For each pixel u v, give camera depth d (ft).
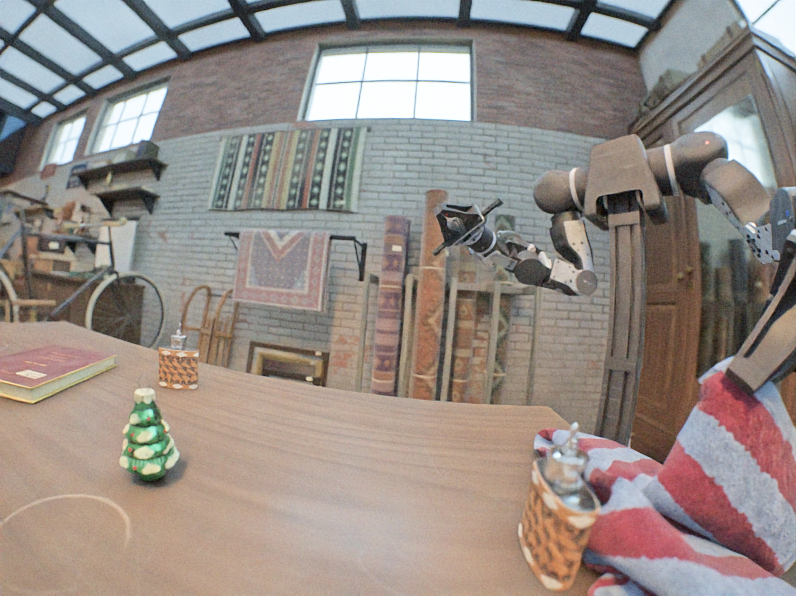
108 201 6.927
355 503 0.488
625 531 0.258
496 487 0.560
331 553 0.351
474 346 5.802
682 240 3.500
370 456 0.682
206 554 0.290
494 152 6.094
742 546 0.199
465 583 0.304
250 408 0.871
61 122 8.610
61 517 0.228
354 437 0.780
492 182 6.045
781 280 0.289
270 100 6.806
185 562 0.262
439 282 4.743
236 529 0.359
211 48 7.267
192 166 6.903
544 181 1.939
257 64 7.002
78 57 6.046
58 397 0.555
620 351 1.459
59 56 5.616
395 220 4.875
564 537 0.286
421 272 4.872
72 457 0.367
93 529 0.242
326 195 6.325
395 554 0.362
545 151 5.980
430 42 6.738
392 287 4.815
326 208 6.294
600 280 5.645
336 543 0.374
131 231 6.586
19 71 5.299
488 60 6.314
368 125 6.438
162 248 6.775
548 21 5.961
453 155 6.179
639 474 0.394
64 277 5.036
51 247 3.334
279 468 0.569
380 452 0.707
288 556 0.329
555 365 5.595
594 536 0.289
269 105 6.796
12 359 0.556
